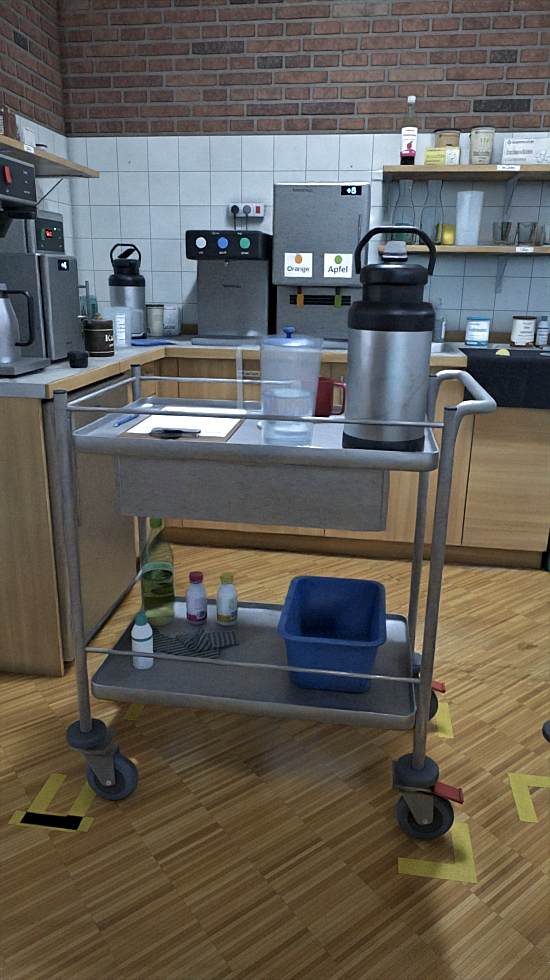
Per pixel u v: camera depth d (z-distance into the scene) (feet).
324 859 4.702
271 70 9.863
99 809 5.108
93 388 6.938
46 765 5.556
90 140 10.473
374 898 4.413
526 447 8.882
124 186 10.598
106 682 4.998
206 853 4.735
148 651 5.136
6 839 4.824
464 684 6.767
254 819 5.039
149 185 10.539
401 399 4.043
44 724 6.060
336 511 4.248
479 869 4.643
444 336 10.517
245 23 9.737
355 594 5.679
